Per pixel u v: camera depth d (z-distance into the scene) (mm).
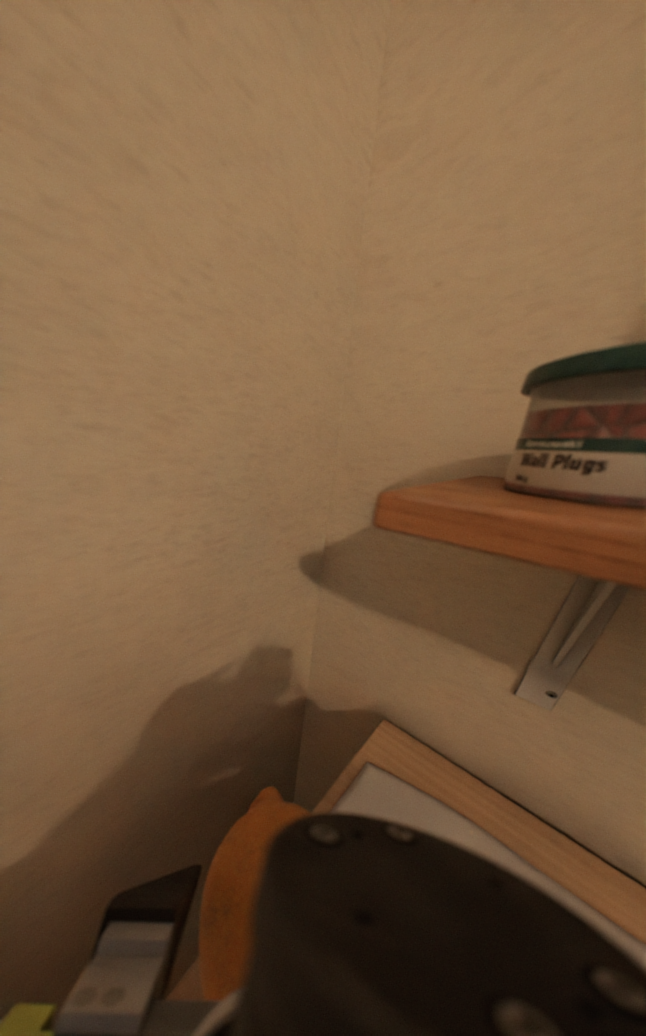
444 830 232
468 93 174
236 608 270
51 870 221
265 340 201
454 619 266
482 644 255
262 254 180
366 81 191
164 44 123
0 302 115
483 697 268
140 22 116
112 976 94
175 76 128
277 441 239
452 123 182
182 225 148
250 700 340
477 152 178
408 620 297
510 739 262
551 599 214
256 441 224
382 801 249
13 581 147
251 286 182
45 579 156
